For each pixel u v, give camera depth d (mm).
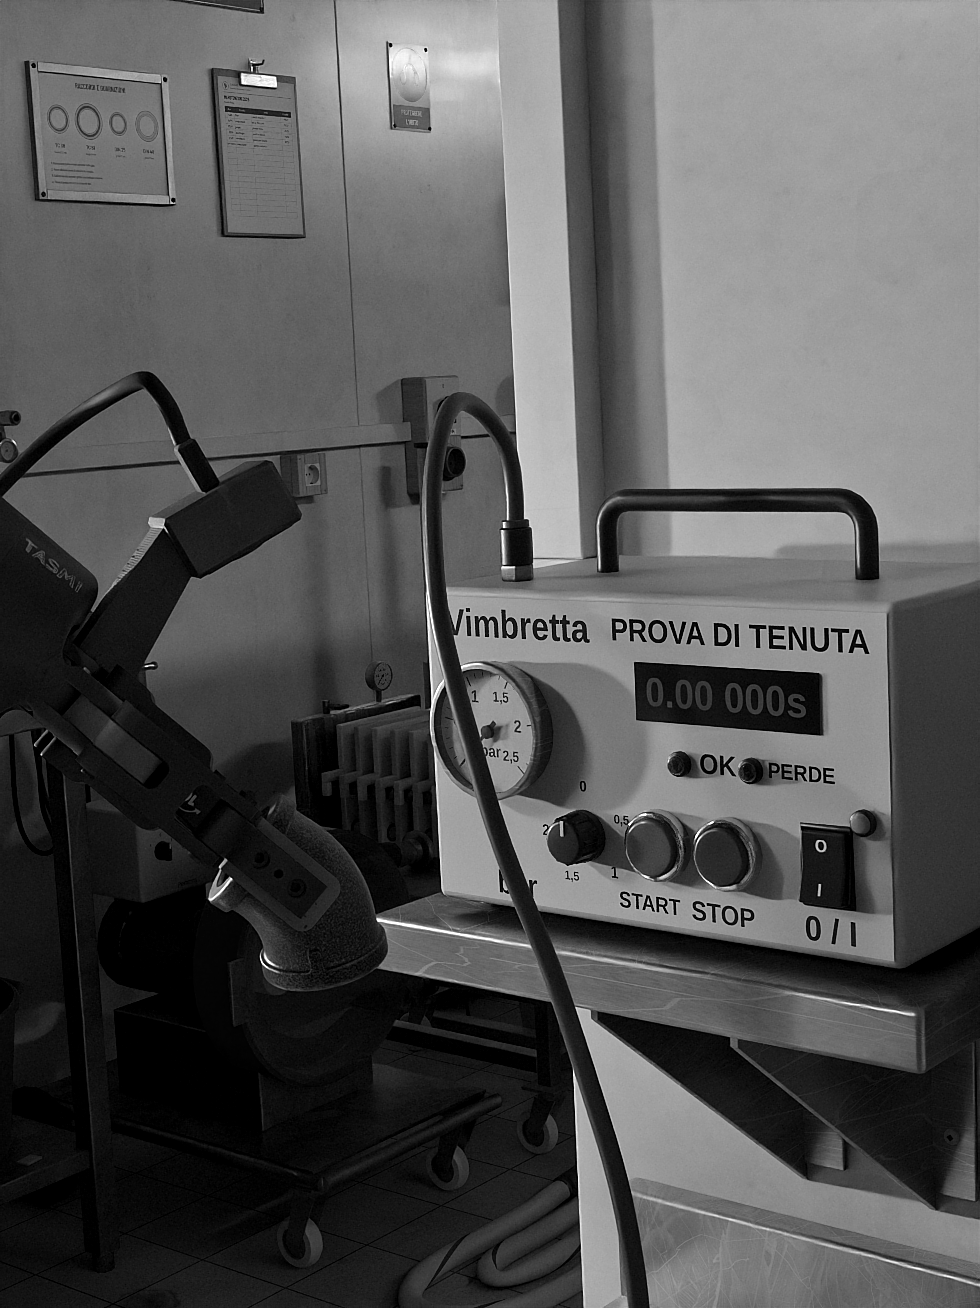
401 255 4402
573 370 1017
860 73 921
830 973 788
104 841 3409
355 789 3706
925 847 778
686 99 980
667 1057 916
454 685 796
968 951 808
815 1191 1019
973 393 908
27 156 3625
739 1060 963
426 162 4451
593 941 849
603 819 849
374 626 4393
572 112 1004
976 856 812
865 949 778
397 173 4380
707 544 1007
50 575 659
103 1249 3128
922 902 778
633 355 1019
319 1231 3113
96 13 3729
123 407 3823
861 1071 910
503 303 4679
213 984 3126
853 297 939
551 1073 3476
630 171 1006
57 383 3701
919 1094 955
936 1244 979
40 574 657
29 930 3712
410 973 898
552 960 777
